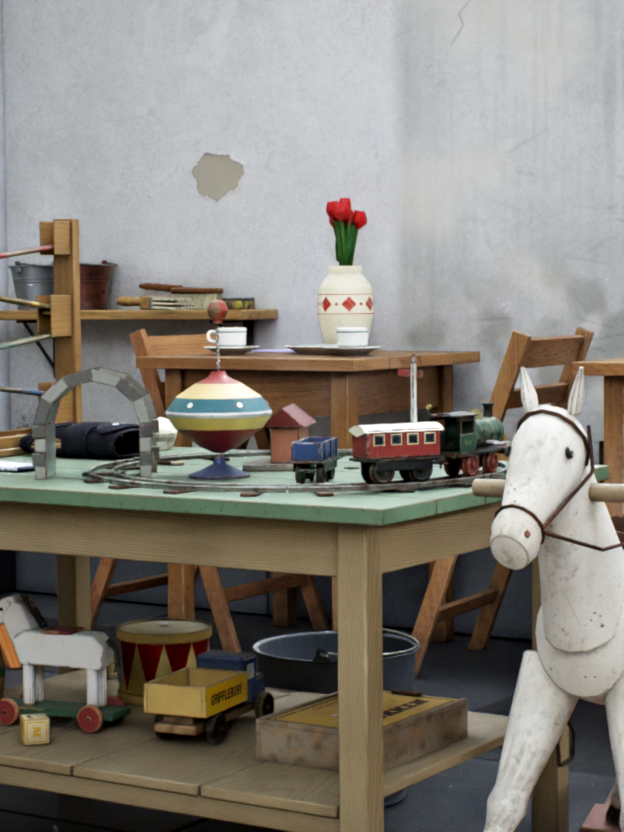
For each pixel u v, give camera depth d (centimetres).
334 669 332.6
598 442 484.9
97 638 304.1
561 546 229.6
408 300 511.4
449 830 324.4
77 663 304.7
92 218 566.0
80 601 354.3
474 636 486.9
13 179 581.2
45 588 583.9
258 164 534.1
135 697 322.2
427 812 335.7
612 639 235.6
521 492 219.4
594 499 229.7
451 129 501.7
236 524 264.3
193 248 547.4
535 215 490.5
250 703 306.7
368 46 513.5
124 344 562.5
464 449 271.3
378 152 513.7
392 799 340.2
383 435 264.2
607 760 371.5
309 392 460.7
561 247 487.2
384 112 512.0
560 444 222.8
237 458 323.6
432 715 287.4
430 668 464.0
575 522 228.9
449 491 266.9
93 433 323.7
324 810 258.5
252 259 537.0
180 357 472.4
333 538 256.1
